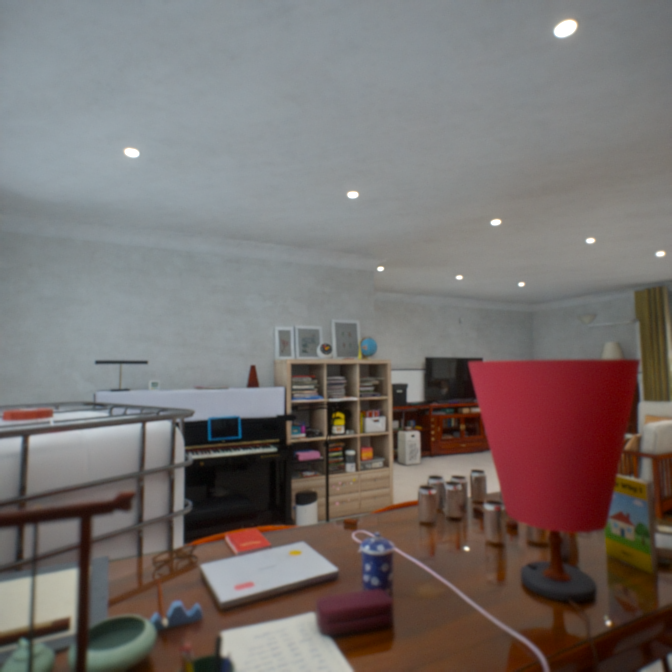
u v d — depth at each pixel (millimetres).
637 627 935
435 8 1464
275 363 4181
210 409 3573
